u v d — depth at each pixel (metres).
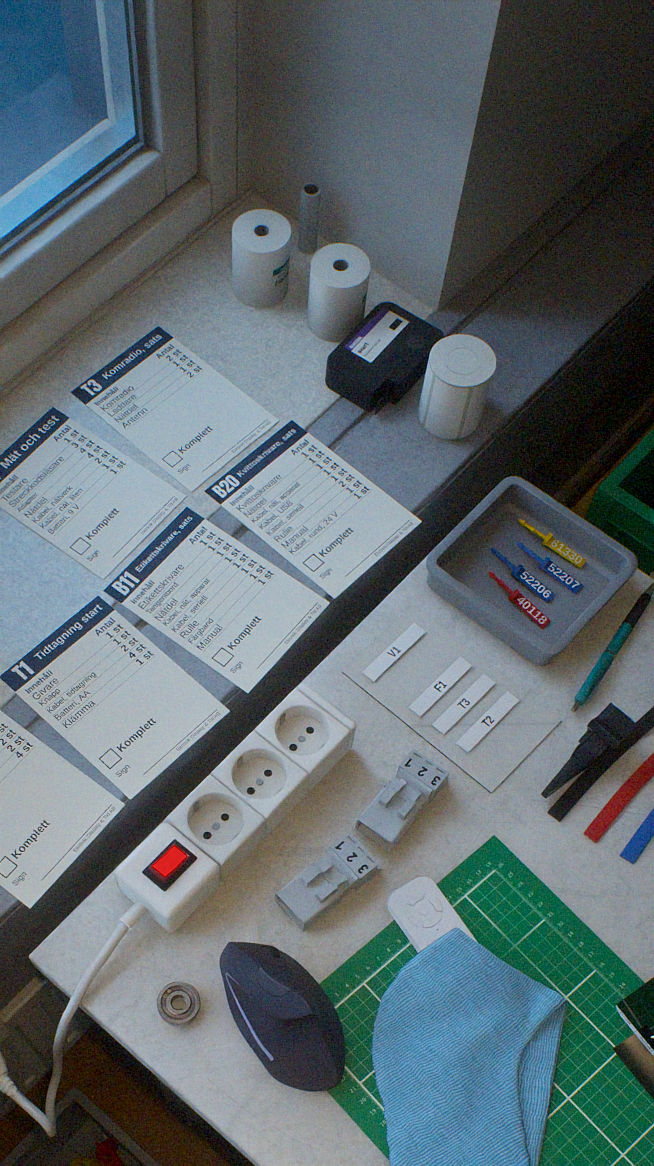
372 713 0.859
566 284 1.008
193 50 0.892
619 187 1.049
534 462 1.109
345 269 0.947
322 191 0.987
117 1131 1.321
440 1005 0.770
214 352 0.978
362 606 0.982
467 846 0.823
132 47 0.870
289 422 0.951
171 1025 0.775
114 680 0.865
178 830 0.786
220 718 0.855
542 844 0.824
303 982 0.727
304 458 0.939
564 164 1.004
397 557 0.969
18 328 0.935
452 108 0.841
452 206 0.905
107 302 0.990
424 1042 0.763
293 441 0.945
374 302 0.999
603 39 0.907
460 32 0.793
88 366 0.971
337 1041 0.748
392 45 0.837
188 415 0.953
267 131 0.980
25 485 0.927
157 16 0.842
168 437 0.945
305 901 0.787
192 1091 0.760
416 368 0.948
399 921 0.792
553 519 0.899
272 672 0.912
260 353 0.978
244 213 0.957
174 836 0.781
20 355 0.948
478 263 0.999
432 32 0.807
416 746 0.850
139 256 0.983
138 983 0.785
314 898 0.788
